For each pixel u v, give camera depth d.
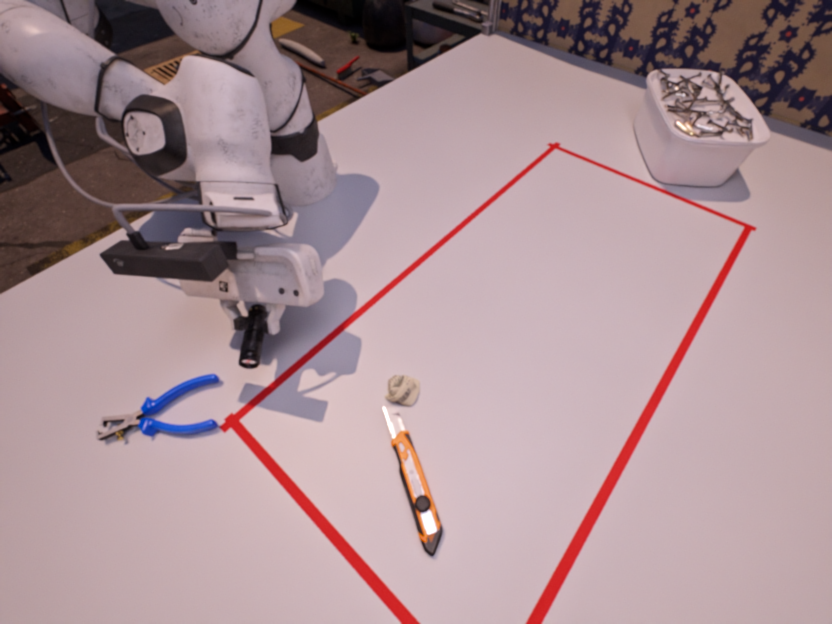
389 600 0.410
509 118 0.944
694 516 0.454
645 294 0.639
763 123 0.725
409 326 0.605
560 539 0.441
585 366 0.565
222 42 0.490
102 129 0.525
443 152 0.865
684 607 0.406
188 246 0.367
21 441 0.506
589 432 0.510
